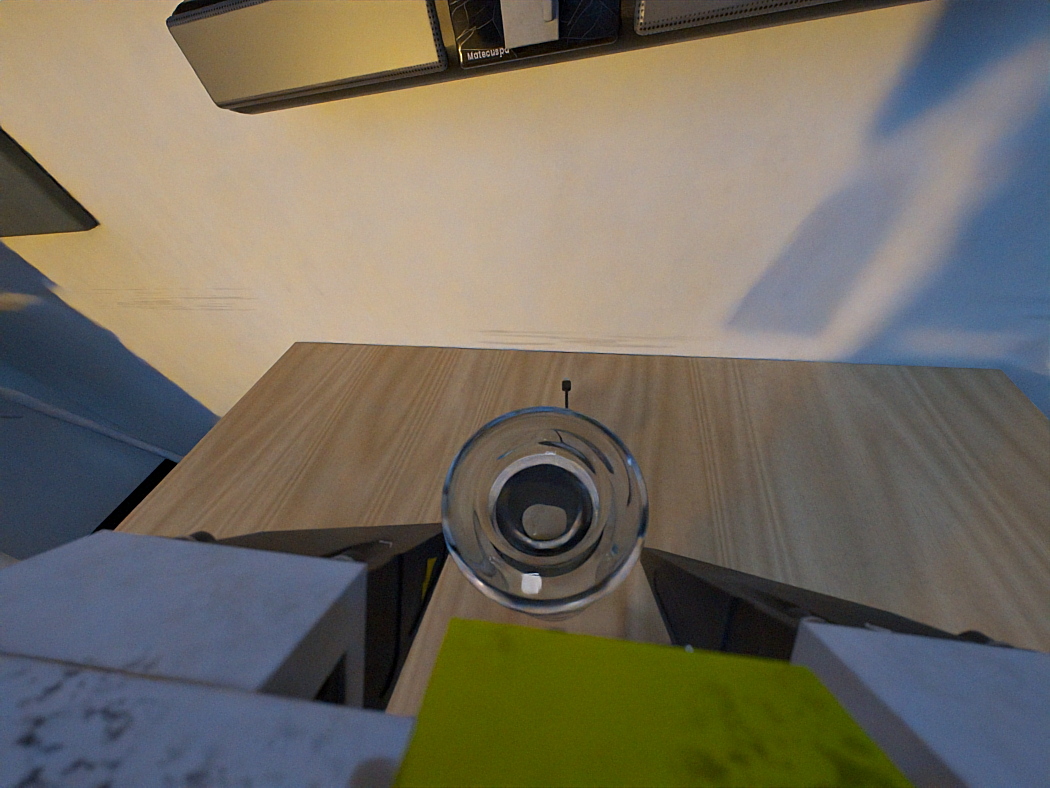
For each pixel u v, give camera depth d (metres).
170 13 0.293
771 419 0.375
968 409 0.351
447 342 0.534
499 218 0.368
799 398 0.388
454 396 0.466
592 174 0.319
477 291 0.448
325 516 0.373
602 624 0.274
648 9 0.187
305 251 0.456
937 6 0.211
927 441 0.335
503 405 0.443
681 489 0.338
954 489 0.304
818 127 0.263
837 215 0.303
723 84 0.256
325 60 0.234
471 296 0.456
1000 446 0.322
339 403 0.489
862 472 0.324
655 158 0.299
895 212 0.293
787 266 0.344
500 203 0.356
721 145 0.283
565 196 0.338
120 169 0.420
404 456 0.411
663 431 0.384
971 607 0.250
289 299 0.534
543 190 0.338
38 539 1.069
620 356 0.472
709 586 0.070
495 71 0.233
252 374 0.740
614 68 0.262
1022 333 0.346
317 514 0.376
